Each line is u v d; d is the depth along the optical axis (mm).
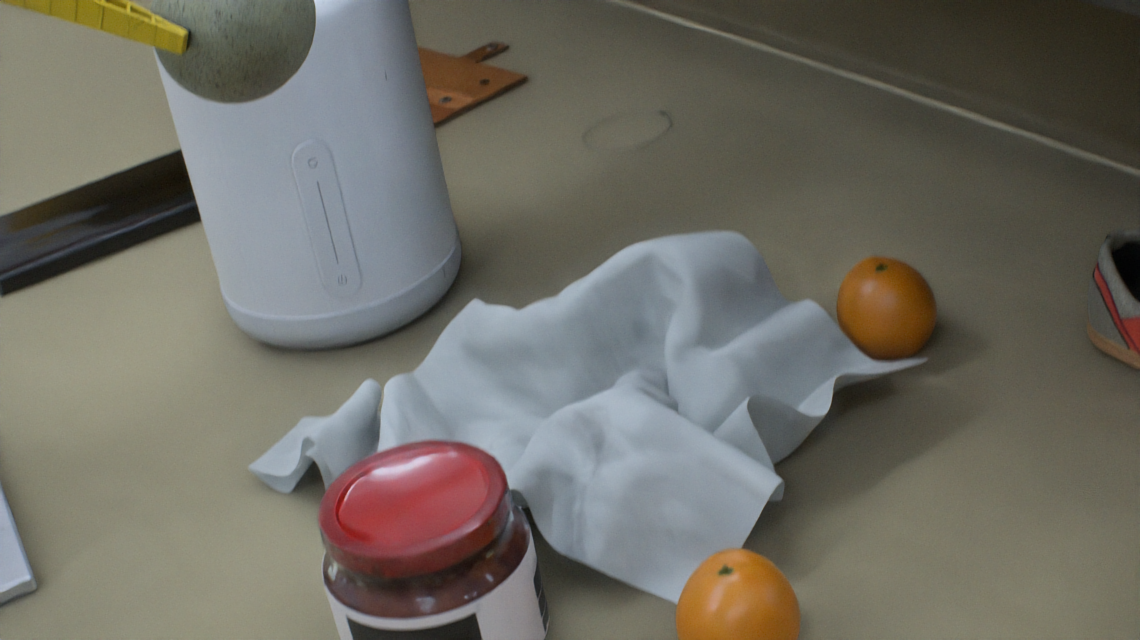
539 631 673
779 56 1181
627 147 1088
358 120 851
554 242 990
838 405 801
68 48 1465
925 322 801
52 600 763
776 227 963
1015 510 712
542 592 678
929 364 818
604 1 1334
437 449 681
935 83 1032
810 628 670
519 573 651
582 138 1102
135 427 885
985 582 675
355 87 844
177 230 1090
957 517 714
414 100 883
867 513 727
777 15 1130
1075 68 927
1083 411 764
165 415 890
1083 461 733
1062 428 756
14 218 1118
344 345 913
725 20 1185
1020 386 790
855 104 1092
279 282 887
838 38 1088
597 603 704
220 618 733
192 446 860
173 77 582
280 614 730
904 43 1037
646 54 1222
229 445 855
